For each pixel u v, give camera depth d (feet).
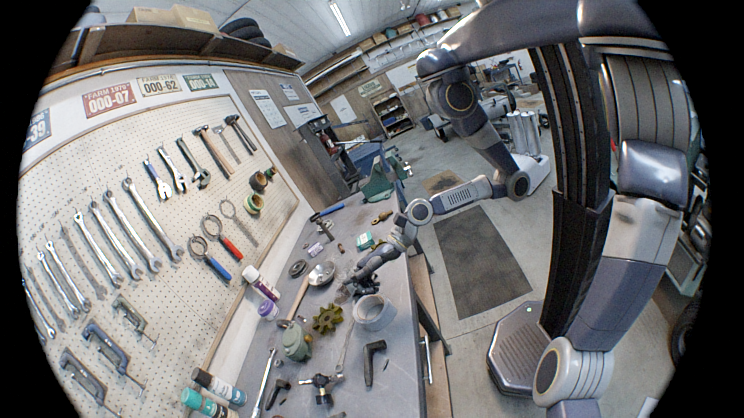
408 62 19.344
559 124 0.963
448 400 2.322
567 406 0.270
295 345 1.769
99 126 0.993
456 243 6.149
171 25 1.610
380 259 1.653
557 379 0.374
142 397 0.698
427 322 3.019
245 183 3.622
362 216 3.843
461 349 3.606
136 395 0.650
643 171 0.191
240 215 3.251
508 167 1.541
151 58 1.759
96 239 0.942
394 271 2.342
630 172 0.233
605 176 0.831
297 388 1.566
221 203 2.940
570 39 0.321
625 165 0.249
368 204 4.126
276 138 5.310
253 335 2.570
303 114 7.815
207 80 3.268
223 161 3.050
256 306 2.889
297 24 9.718
